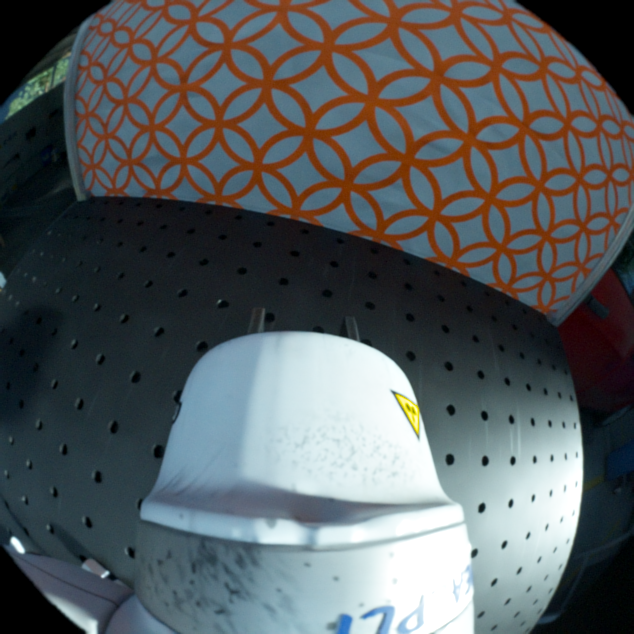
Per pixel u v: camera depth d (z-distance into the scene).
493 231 0.300
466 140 0.217
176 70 0.182
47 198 1.699
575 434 0.230
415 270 0.351
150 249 0.292
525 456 0.208
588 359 0.547
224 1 0.088
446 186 0.275
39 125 1.582
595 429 1.113
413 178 0.281
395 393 0.064
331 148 0.274
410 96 0.195
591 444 1.023
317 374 0.060
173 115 0.244
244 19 0.124
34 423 0.133
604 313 0.371
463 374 0.262
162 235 0.311
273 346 0.066
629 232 0.141
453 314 0.315
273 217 0.366
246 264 0.300
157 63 0.163
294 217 0.368
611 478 0.677
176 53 0.156
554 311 0.363
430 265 0.367
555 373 0.294
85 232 0.297
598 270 0.239
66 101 0.144
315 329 0.272
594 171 0.138
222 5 0.094
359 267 0.330
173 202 0.362
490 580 0.115
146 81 0.186
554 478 0.188
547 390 0.270
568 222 0.229
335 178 0.307
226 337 0.241
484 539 0.151
